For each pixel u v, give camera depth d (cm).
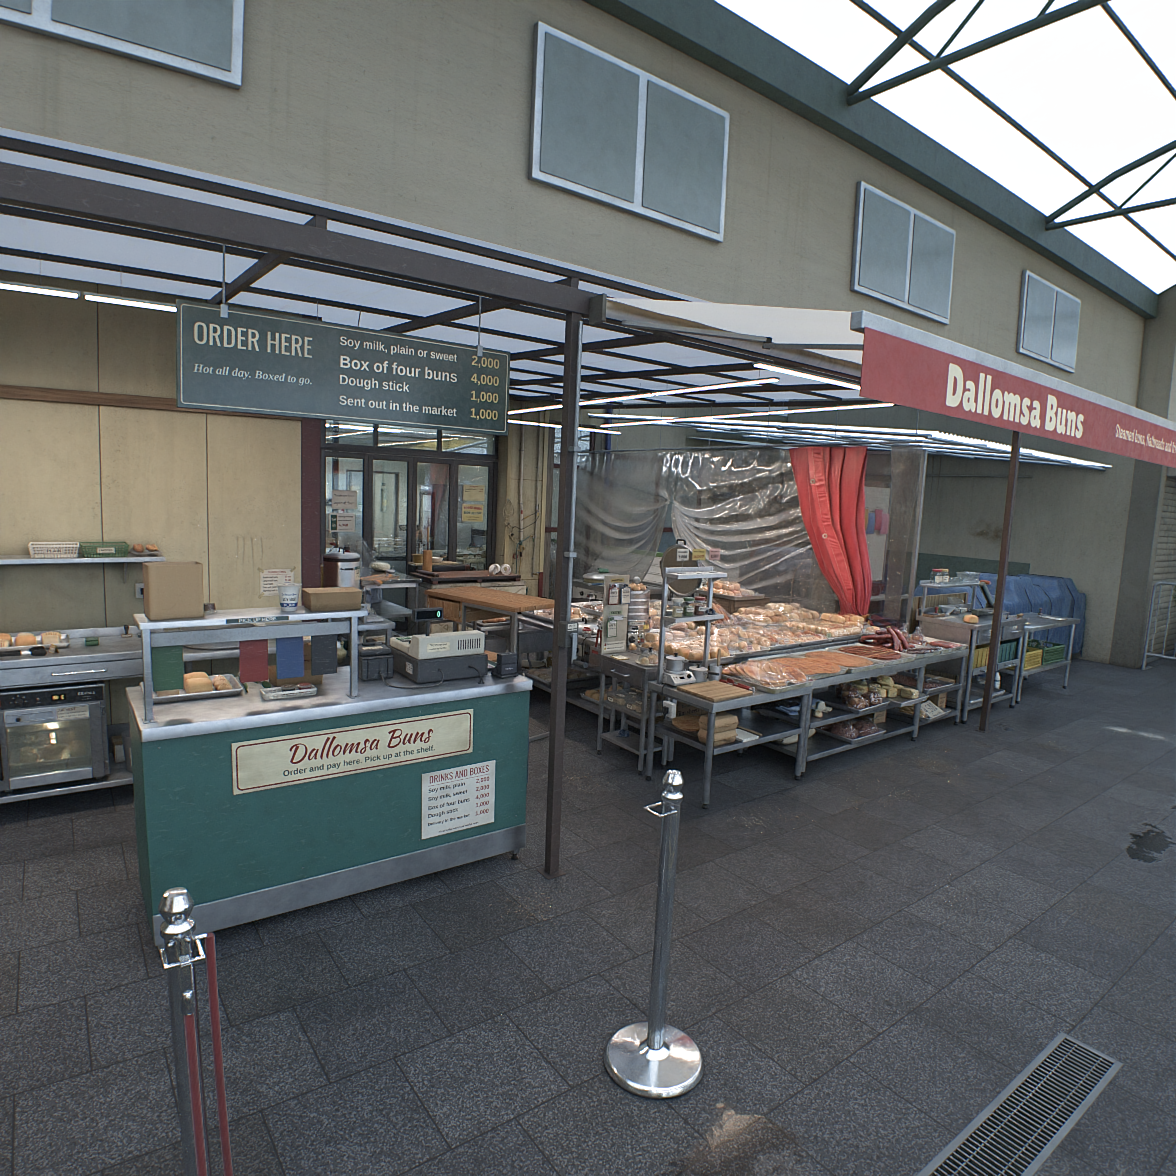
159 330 414.2
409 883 327.3
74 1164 176.5
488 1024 240.6
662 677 451.1
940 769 501.2
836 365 401.0
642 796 437.4
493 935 291.3
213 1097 202.6
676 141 388.9
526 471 957.0
